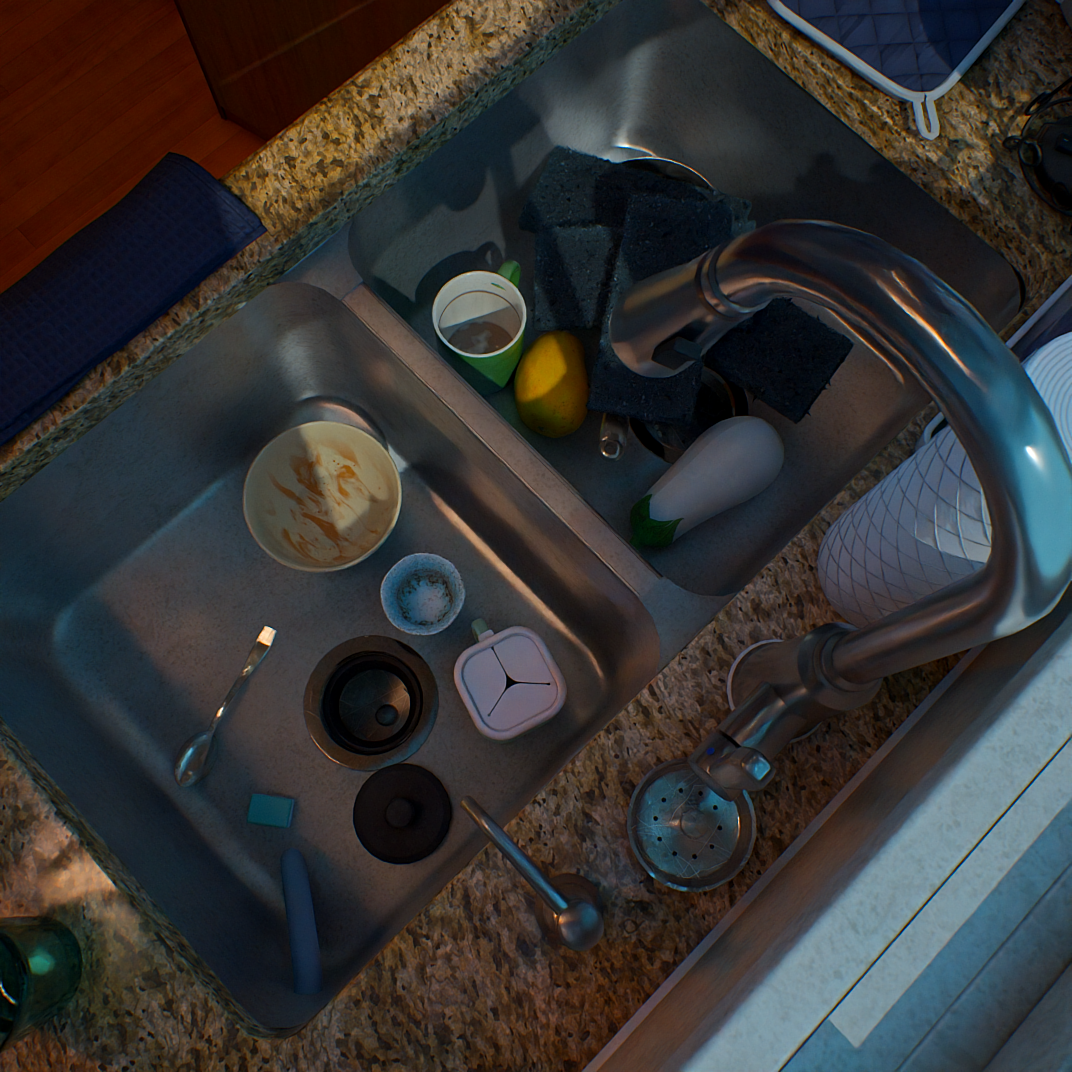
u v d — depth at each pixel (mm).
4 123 1823
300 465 932
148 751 886
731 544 947
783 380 898
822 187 909
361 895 861
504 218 999
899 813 440
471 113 815
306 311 828
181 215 743
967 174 787
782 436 977
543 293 917
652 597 730
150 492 886
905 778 593
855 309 326
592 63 907
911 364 317
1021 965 413
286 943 839
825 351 906
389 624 922
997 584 350
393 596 880
